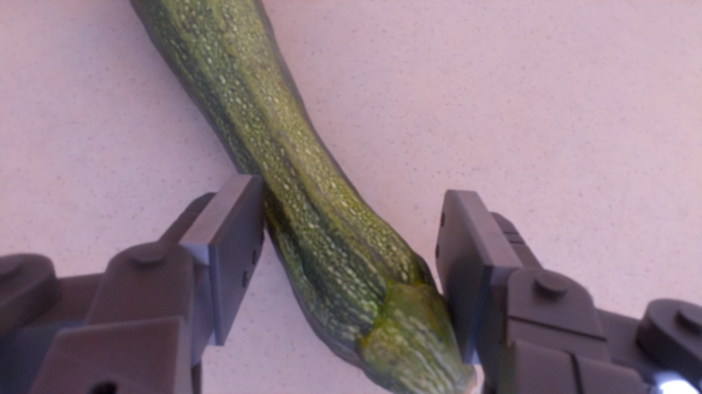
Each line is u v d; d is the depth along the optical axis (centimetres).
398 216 13.6
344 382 12.0
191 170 13.6
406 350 9.0
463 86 15.2
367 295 9.3
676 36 16.5
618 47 16.2
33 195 13.0
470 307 8.0
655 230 14.0
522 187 14.1
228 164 13.7
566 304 6.3
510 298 6.3
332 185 11.1
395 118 14.6
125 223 12.9
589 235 13.8
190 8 11.5
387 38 15.6
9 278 5.9
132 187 13.3
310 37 15.4
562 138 14.8
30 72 14.2
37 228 12.7
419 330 8.8
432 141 14.4
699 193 14.5
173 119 14.0
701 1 17.1
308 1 15.8
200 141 13.9
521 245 8.9
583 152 14.7
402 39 15.6
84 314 6.2
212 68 11.4
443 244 10.6
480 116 14.8
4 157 13.3
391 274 9.5
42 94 14.0
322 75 14.9
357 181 13.8
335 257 9.8
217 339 8.2
